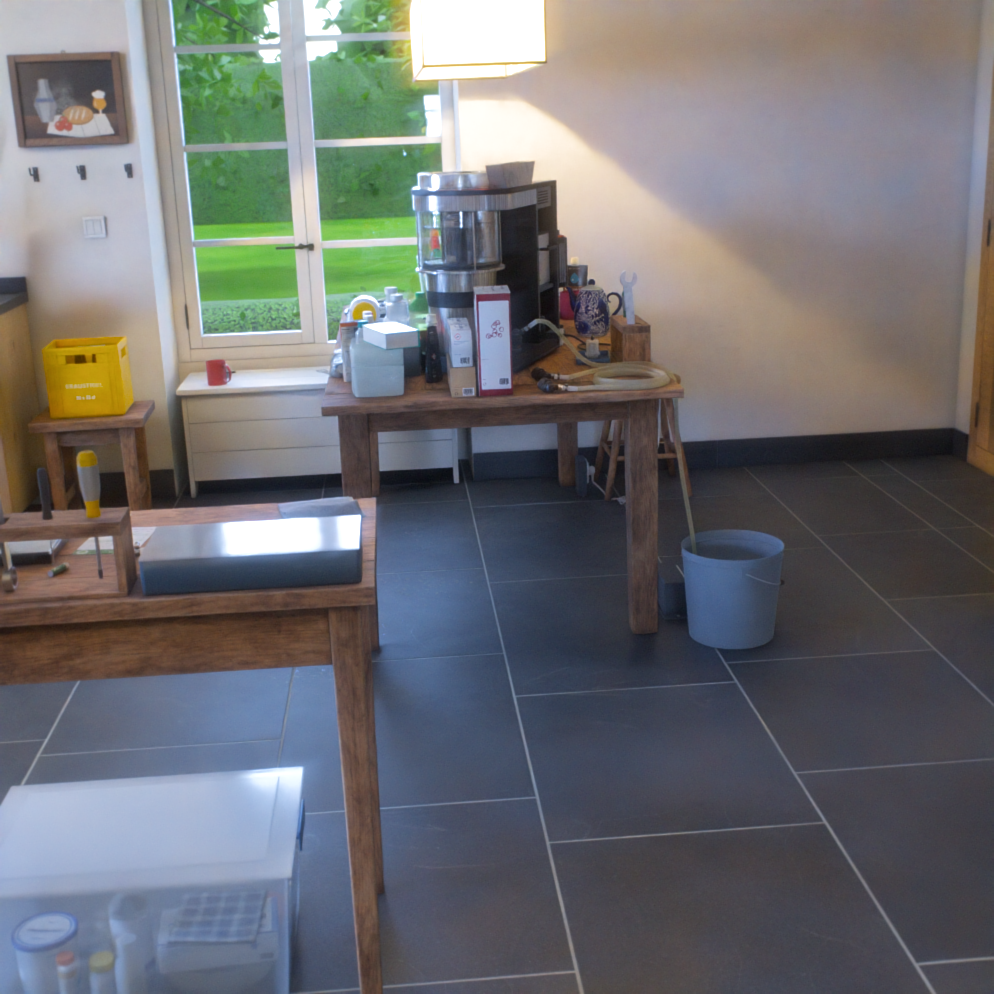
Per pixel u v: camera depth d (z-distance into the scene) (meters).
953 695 3.433
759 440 5.696
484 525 5.019
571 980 2.356
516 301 3.982
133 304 5.345
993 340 5.348
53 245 5.258
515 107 5.253
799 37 5.266
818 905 2.551
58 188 5.200
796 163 5.400
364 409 3.466
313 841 2.845
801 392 5.665
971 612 3.987
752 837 2.798
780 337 5.592
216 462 5.514
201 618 2.042
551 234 4.055
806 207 5.452
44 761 3.254
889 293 5.577
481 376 3.500
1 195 5.191
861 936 2.451
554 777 3.083
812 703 3.417
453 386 3.502
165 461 5.530
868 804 2.913
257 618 2.049
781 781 3.026
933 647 3.744
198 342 5.795
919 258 5.547
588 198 5.372
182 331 5.776
